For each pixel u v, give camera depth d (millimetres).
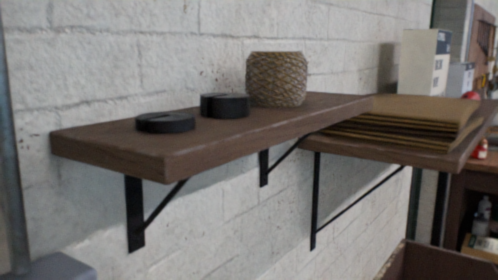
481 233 3162
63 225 436
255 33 680
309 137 850
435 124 735
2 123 342
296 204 898
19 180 361
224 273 701
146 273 547
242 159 699
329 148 816
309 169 929
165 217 563
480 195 3650
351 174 1167
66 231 440
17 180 359
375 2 1137
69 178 434
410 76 1164
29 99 388
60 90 412
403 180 1711
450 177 2893
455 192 2886
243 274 753
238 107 478
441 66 1216
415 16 1511
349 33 1014
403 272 1843
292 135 484
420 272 1799
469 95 1221
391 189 1566
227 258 703
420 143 754
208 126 433
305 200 934
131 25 473
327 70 936
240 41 649
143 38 490
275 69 547
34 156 399
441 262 1741
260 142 428
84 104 437
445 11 2561
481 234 3164
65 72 414
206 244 648
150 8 492
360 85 1129
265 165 753
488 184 2774
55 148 403
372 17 1134
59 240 434
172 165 324
